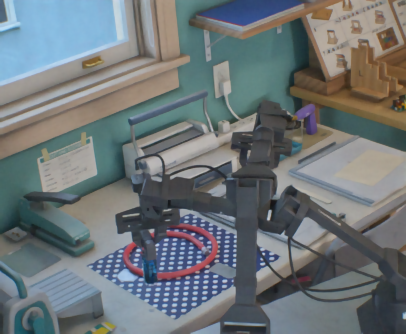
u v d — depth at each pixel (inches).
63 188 113.74
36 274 100.07
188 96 116.32
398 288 81.93
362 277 92.01
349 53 132.80
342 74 130.69
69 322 91.72
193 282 96.11
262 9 118.39
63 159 112.49
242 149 91.43
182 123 121.12
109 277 98.27
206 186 114.84
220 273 97.12
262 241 102.24
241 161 92.29
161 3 115.35
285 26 132.27
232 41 126.06
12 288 85.74
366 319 85.29
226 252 100.75
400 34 139.33
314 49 129.33
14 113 106.05
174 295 94.29
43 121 108.31
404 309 81.98
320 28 130.45
